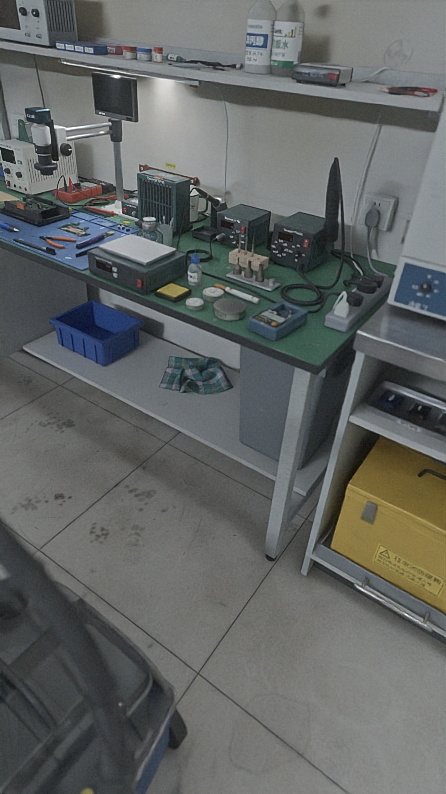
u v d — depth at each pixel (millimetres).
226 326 1148
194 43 1541
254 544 1584
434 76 1207
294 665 1298
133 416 2051
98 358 2005
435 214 920
